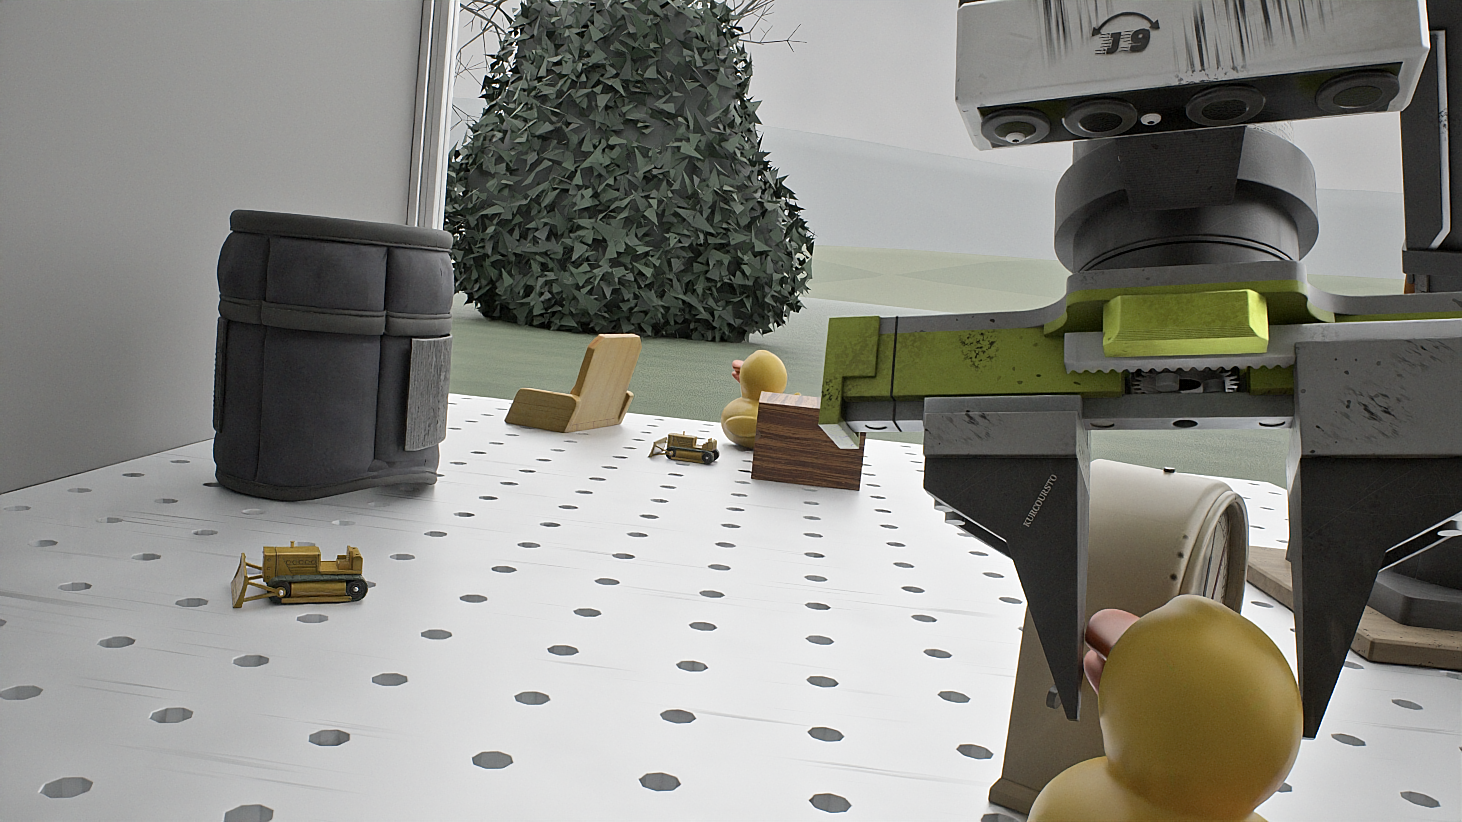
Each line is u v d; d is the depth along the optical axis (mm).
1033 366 282
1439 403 232
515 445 888
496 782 313
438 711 358
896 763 354
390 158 1061
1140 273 258
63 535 507
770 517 713
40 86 562
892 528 727
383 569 510
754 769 340
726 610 502
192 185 719
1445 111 505
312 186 899
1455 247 539
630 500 721
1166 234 261
